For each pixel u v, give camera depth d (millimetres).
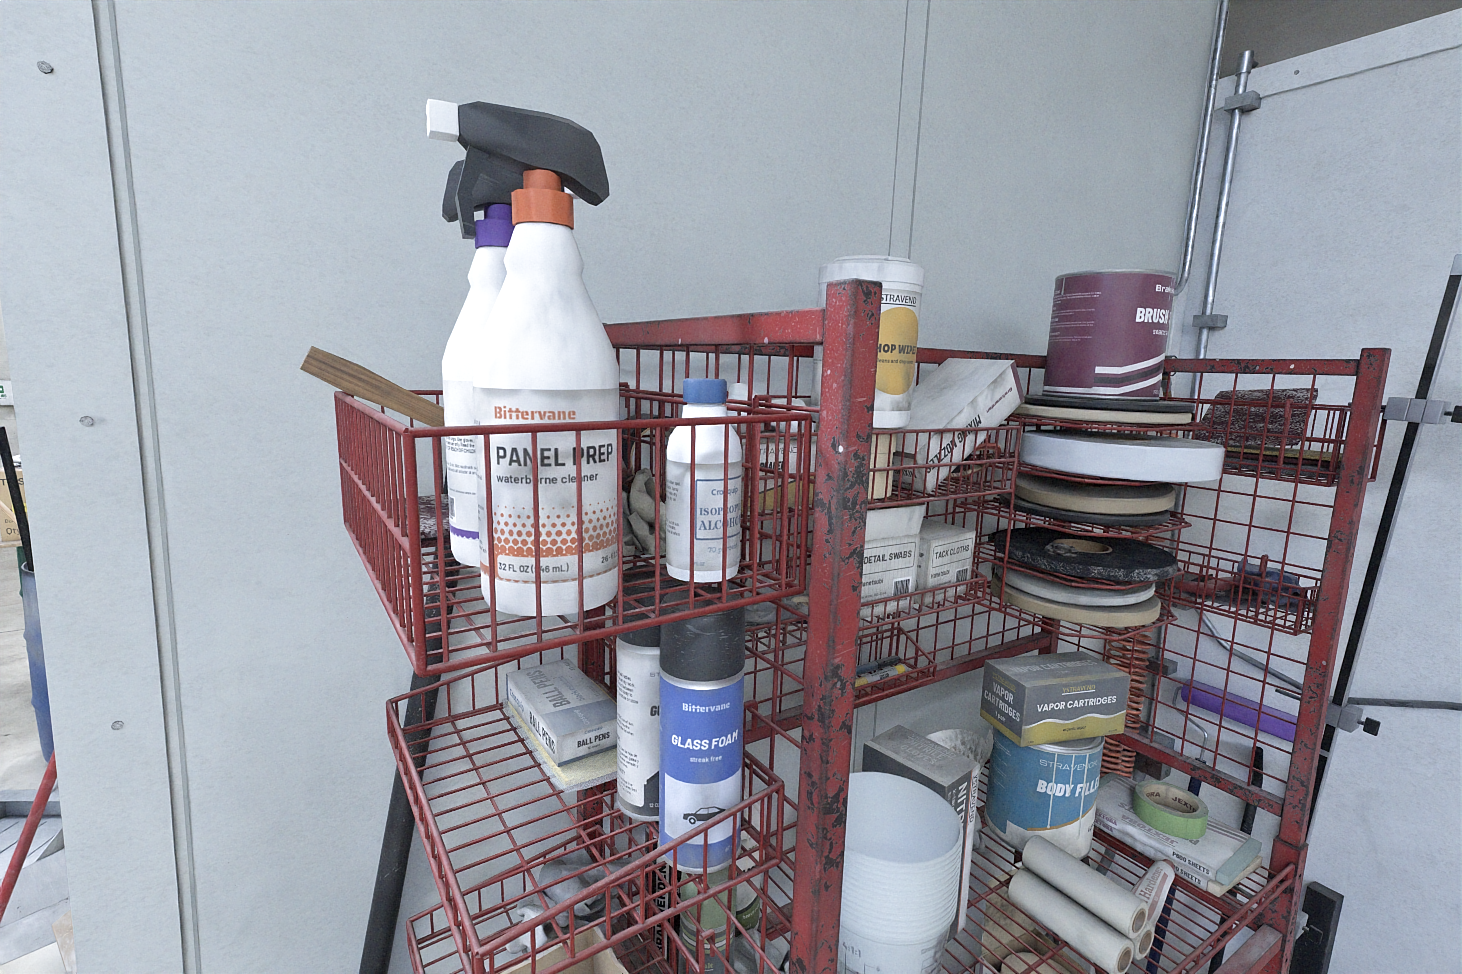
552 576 412
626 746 567
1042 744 1096
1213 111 1704
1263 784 1707
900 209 1193
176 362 690
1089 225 1503
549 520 406
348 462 600
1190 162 1692
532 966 430
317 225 737
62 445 650
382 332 784
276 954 821
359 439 513
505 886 970
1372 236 1490
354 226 755
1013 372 1028
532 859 804
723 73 971
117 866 721
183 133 669
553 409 396
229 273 702
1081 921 933
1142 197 1600
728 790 511
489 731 924
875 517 926
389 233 774
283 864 811
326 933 848
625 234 926
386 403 598
